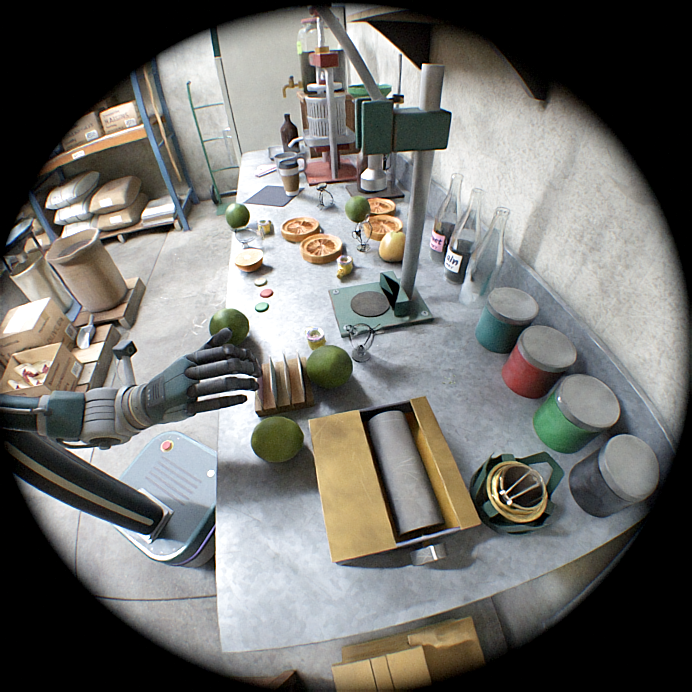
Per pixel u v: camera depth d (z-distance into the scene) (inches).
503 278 24.30
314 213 36.20
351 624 11.63
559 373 16.35
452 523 13.28
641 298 13.72
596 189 14.84
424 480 13.64
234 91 54.25
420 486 13.32
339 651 33.00
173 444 42.75
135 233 109.25
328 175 43.40
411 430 16.42
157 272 89.73
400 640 29.61
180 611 35.91
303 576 12.97
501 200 23.26
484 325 20.49
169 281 86.06
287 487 15.71
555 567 12.33
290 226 33.27
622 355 15.51
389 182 40.64
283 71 53.34
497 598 34.33
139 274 89.82
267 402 18.18
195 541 34.82
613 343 16.01
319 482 13.72
